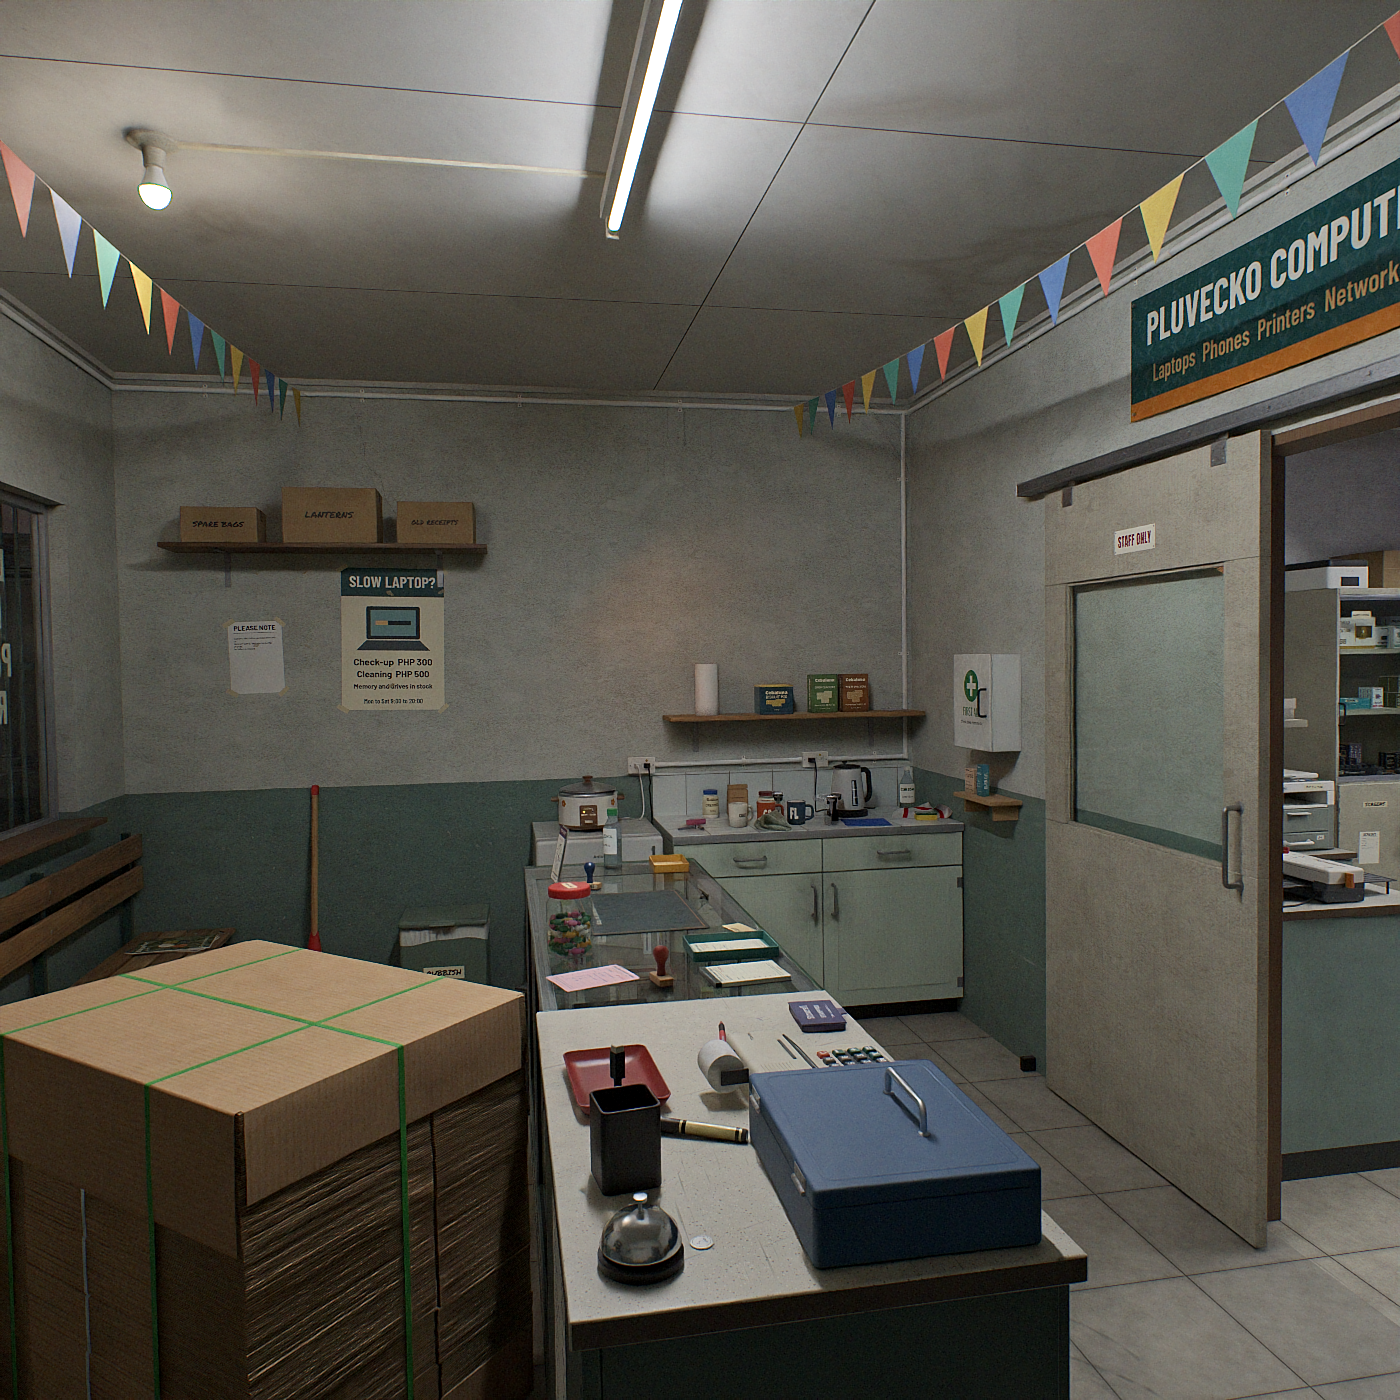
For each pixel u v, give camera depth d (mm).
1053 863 3598
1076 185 2666
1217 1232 2757
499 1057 2095
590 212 2785
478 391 4512
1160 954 3021
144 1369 1764
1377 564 4973
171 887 4347
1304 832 4699
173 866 4346
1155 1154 3064
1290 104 1796
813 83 2174
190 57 2050
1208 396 2840
